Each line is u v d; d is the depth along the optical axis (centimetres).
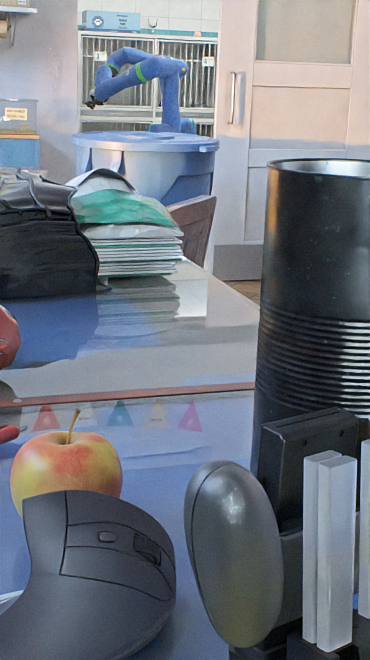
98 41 803.7
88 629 38.8
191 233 268.7
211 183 443.5
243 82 508.5
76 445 49.1
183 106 841.4
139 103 814.4
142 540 41.4
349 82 527.3
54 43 477.8
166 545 43.6
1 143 455.6
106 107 760.4
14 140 457.1
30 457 48.8
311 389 50.0
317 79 521.0
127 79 578.2
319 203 47.4
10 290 101.5
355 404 49.5
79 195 119.2
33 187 108.2
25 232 102.4
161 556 42.6
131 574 40.4
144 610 40.6
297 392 50.5
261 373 52.8
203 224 276.9
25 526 38.1
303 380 50.1
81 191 119.7
